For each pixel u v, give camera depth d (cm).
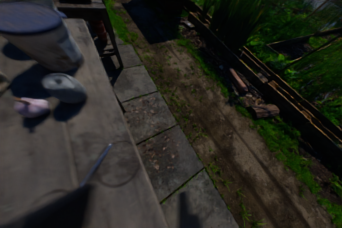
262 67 190.8
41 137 23.5
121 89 123.2
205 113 132.6
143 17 213.3
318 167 130.5
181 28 222.8
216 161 107.0
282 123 148.2
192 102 137.0
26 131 23.4
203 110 134.4
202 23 221.0
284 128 145.9
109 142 25.9
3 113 24.1
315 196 112.2
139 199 22.1
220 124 129.9
